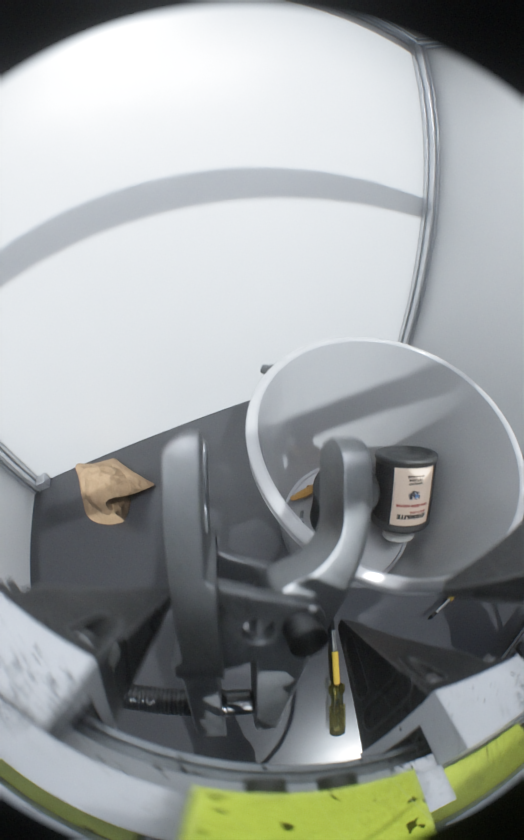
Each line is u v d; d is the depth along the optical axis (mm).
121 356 381
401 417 320
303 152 214
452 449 256
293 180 253
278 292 407
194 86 88
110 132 116
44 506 437
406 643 58
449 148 148
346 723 169
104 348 357
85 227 211
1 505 332
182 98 103
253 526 389
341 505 89
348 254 384
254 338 462
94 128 99
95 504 374
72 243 219
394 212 323
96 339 340
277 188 260
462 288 368
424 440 303
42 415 378
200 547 65
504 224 179
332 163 234
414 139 174
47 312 269
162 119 126
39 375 327
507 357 330
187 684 68
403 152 207
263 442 227
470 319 387
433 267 412
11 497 372
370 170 246
